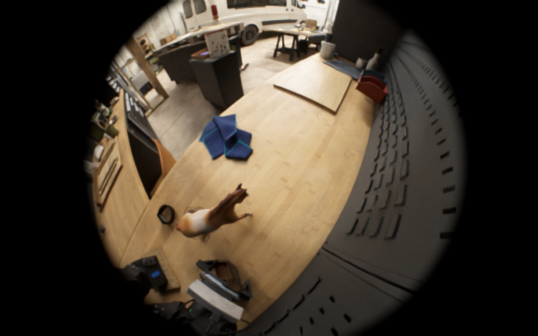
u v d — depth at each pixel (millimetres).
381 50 471
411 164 136
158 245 252
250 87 1949
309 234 302
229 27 1044
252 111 459
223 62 996
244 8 1748
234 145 395
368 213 197
